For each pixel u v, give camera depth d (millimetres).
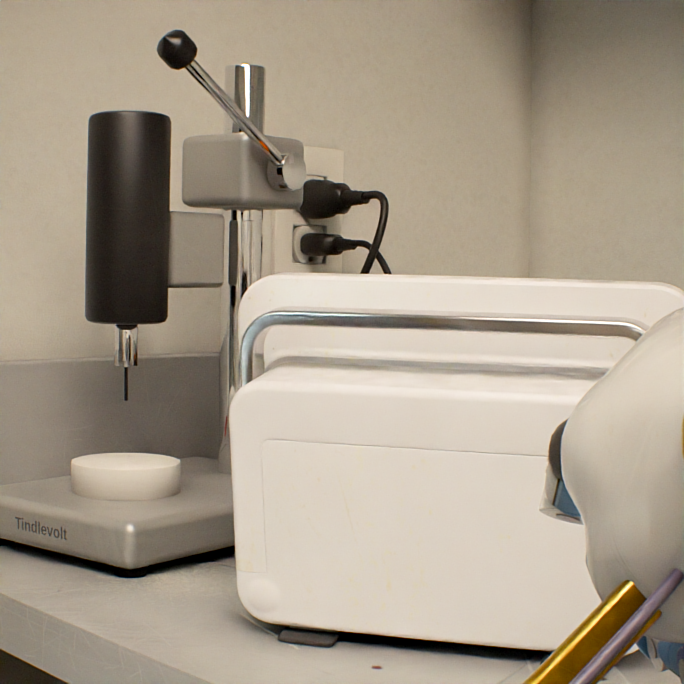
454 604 533
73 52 847
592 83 1130
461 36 1110
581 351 542
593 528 299
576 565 513
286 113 979
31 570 675
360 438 531
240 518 556
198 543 693
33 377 820
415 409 521
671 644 374
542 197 1178
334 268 1017
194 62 709
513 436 510
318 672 517
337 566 546
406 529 533
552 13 1158
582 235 1147
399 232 1072
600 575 298
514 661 534
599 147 1128
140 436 881
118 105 875
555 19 1156
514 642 528
